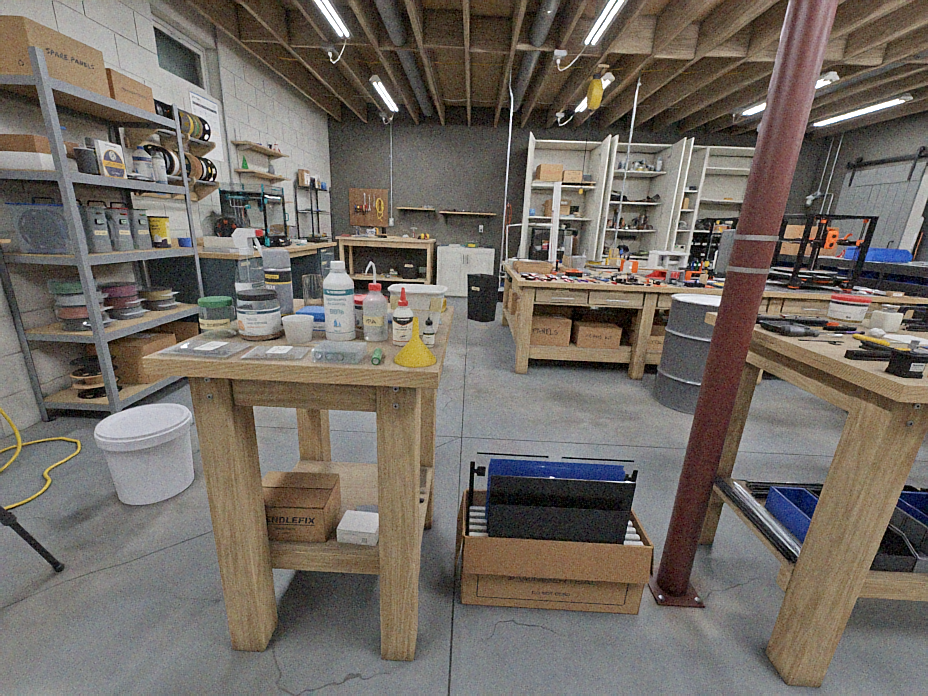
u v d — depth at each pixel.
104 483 1.791
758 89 4.555
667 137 6.361
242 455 0.963
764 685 1.092
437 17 3.530
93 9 2.480
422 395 1.438
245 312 0.939
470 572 1.225
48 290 2.293
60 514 1.599
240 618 1.089
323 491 1.172
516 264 3.793
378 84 4.679
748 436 2.453
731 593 1.369
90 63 2.045
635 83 4.953
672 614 1.285
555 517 1.186
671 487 1.928
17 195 2.115
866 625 1.275
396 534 0.992
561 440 2.316
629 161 6.455
